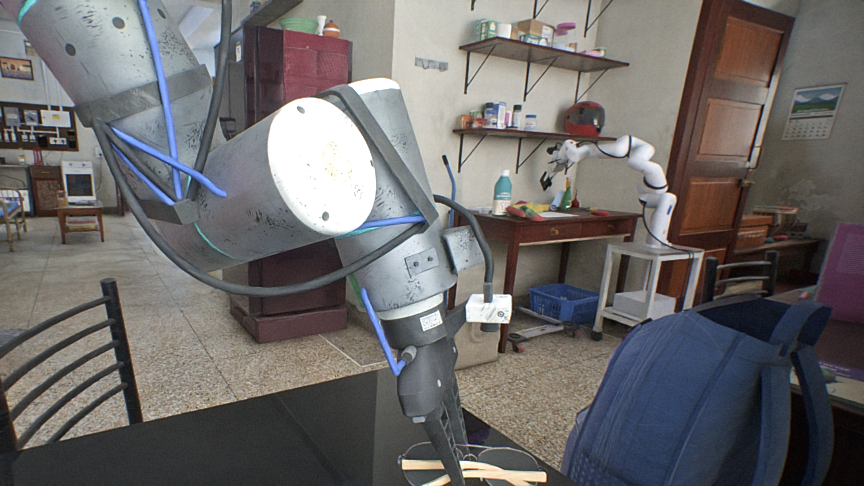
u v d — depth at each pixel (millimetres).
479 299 416
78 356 2488
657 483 525
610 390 570
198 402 2065
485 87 2881
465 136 2890
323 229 318
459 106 2816
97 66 336
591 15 3191
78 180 7751
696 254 2642
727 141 3144
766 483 480
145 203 388
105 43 332
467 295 3209
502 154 3076
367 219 386
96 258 4779
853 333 949
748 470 592
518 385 2309
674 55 2851
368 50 2721
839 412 654
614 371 573
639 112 3050
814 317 527
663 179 2564
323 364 2487
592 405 597
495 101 2946
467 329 2449
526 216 2601
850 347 873
